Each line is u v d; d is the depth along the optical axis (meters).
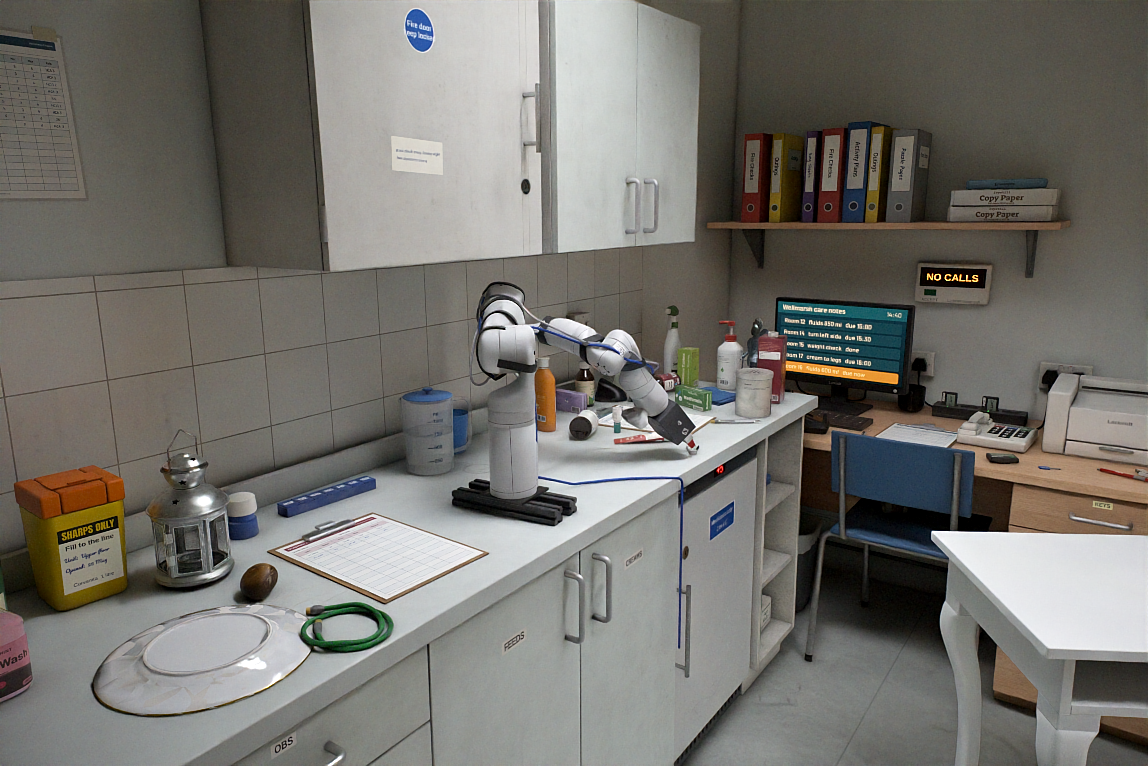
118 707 0.985
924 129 2.920
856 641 2.831
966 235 2.901
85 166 1.338
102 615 1.212
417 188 1.528
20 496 1.224
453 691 1.279
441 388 2.063
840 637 2.856
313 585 1.294
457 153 1.604
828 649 2.780
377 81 1.424
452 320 2.068
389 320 1.895
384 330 1.886
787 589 2.700
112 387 1.404
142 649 1.089
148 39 1.397
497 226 1.726
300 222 1.406
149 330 1.444
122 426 1.425
